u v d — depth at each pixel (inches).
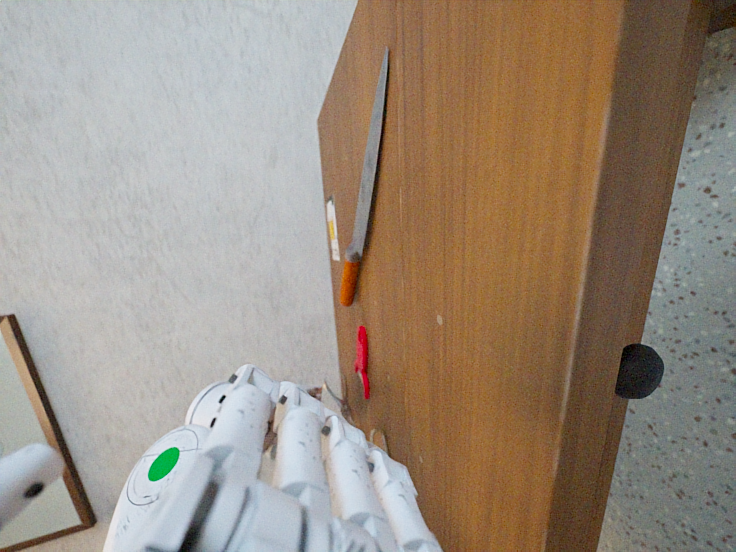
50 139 19.07
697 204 22.08
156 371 24.44
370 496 2.90
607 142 3.14
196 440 10.79
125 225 21.45
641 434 27.78
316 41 22.77
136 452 25.42
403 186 8.36
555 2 3.44
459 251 6.01
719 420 22.36
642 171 3.42
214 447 2.21
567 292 3.75
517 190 4.34
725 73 19.94
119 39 19.06
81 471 24.30
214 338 25.38
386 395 12.94
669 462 25.86
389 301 10.90
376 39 8.98
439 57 5.86
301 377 29.00
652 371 5.65
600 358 4.01
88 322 22.07
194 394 25.92
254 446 2.41
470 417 6.38
